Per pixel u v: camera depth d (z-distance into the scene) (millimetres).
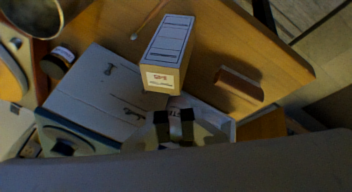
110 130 297
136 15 318
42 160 89
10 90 419
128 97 341
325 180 69
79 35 376
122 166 83
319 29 1093
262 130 1756
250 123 1946
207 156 85
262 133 1737
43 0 261
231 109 465
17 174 80
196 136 127
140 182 76
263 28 312
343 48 1144
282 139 91
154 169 81
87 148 296
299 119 1786
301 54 1255
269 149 86
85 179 78
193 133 129
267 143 89
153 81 246
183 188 73
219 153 86
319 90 1460
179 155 87
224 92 423
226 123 465
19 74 377
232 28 303
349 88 1371
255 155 84
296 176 72
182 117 127
